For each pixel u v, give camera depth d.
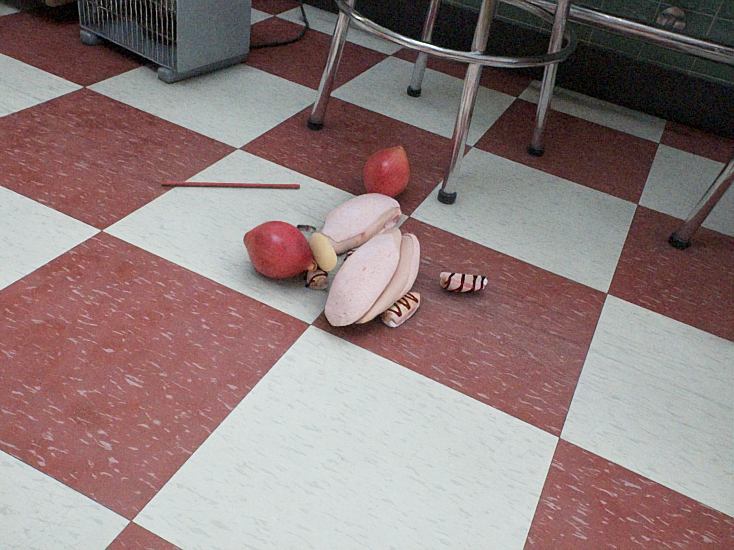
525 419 0.770
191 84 1.306
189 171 1.062
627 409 0.811
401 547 0.622
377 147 1.234
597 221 1.154
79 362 0.728
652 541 0.674
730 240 1.176
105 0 1.385
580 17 1.400
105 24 1.388
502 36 1.632
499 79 1.607
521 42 1.621
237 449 0.674
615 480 0.724
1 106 1.118
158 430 0.677
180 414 0.696
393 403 0.755
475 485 0.688
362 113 1.336
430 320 0.878
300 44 1.568
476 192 1.164
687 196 1.282
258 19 1.648
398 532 0.633
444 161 1.235
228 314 0.824
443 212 1.094
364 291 0.815
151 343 0.766
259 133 1.199
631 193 1.256
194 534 0.599
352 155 1.194
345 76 1.467
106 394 0.701
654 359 0.892
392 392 0.768
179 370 0.742
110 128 1.124
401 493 0.666
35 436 0.651
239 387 0.737
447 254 1.003
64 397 0.690
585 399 0.812
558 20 1.171
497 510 0.670
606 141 1.424
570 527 0.669
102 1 1.308
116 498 0.614
